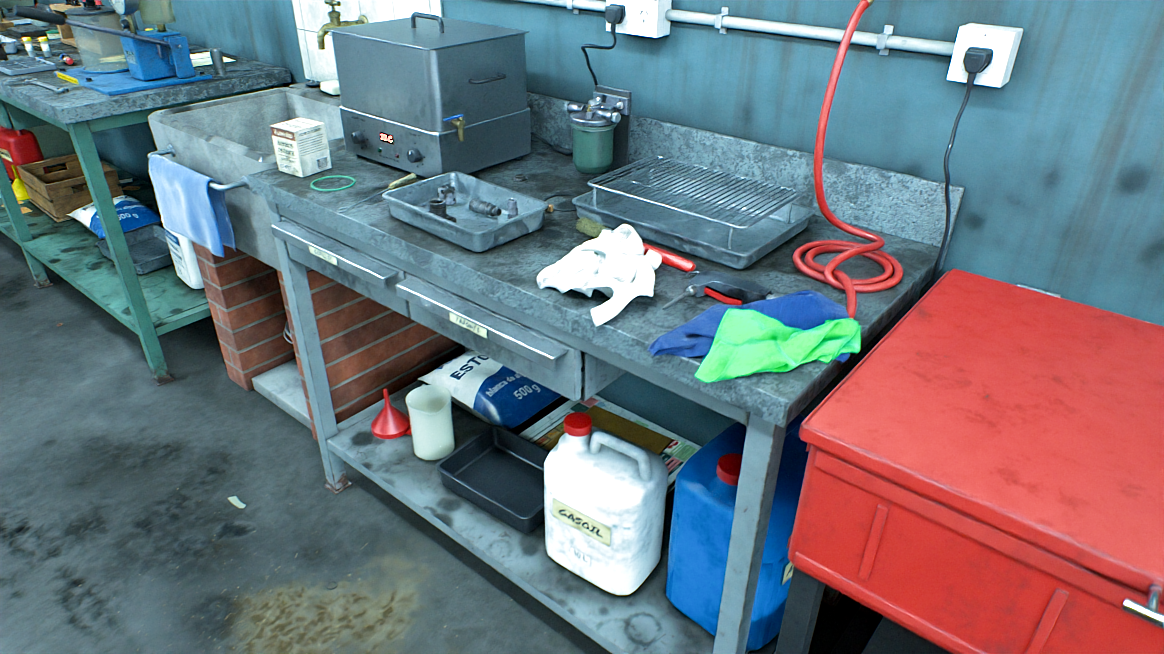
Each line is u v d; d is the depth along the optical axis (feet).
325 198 4.890
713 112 4.948
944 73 3.975
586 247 4.040
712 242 4.323
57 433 7.362
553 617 5.557
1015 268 4.122
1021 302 3.691
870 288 3.782
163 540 6.178
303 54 7.697
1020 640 2.623
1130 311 3.847
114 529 6.279
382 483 5.982
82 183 11.280
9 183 9.328
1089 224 3.815
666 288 3.834
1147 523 2.411
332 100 7.092
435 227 4.326
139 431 7.398
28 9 6.284
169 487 6.718
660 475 4.769
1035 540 2.414
